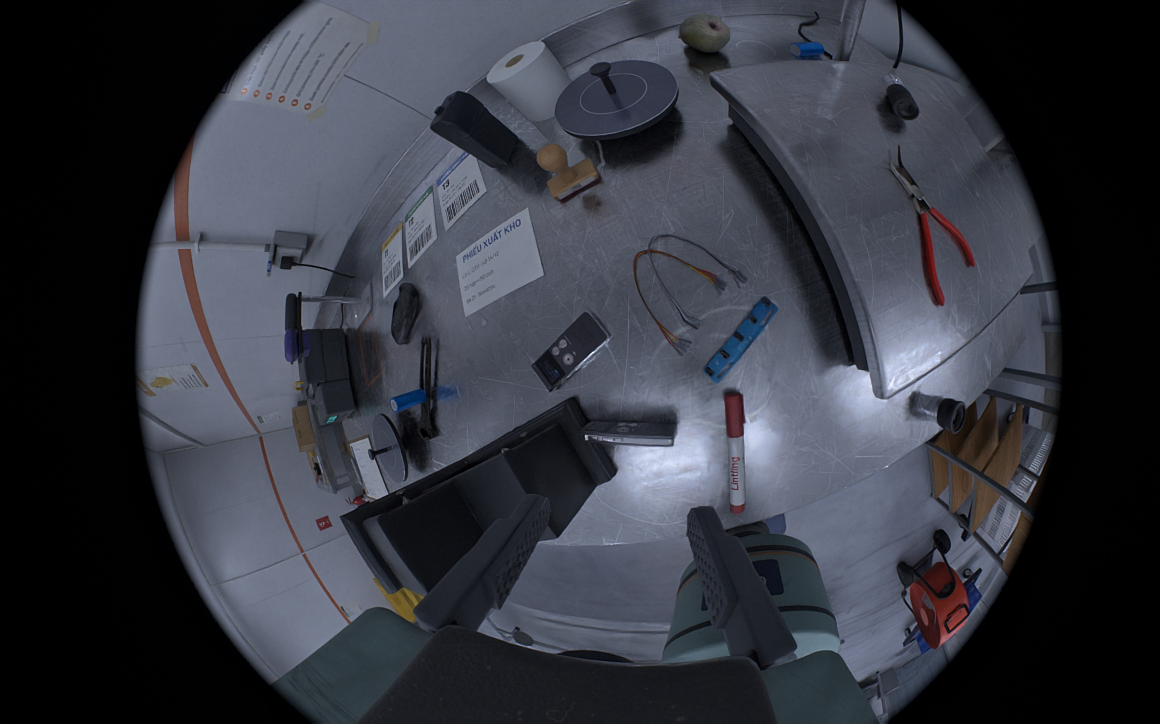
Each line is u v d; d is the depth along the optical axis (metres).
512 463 0.204
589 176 0.261
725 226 0.230
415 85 0.226
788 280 0.212
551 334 0.309
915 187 0.081
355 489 2.315
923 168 0.070
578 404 0.303
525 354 0.325
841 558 0.775
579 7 0.172
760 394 0.231
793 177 0.149
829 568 0.799
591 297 0.288
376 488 0.598
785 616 0.198
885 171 0.098
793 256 0.207
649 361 0.270
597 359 0.291
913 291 0.107
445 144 0.352
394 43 0.113
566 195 0.283
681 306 0.255
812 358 0.209
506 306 0.331
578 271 0.291
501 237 0.327
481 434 0.367
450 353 0.380
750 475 0.238
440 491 0.214
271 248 0.257
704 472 0.256
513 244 0.320
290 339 0.297
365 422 0.567
